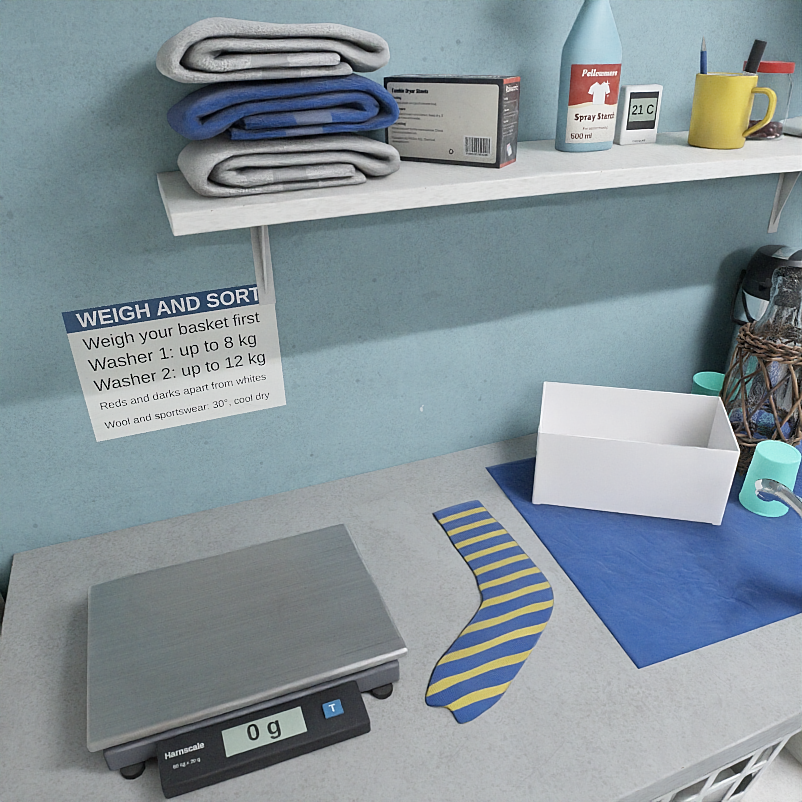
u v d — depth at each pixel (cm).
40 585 93.5
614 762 69.3
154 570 88.2
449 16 87.4
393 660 77.0
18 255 81.9
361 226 96.4
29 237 81.4
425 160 84.4
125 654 76.1
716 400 110.1
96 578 94.7
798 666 78.9
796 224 127.3
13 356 87.0
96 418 95.0
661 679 78.2
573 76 85.2
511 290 110.5
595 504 105.3
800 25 107.2
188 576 87.2
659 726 72.8
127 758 68.2
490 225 103.7
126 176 82.4
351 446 113.1
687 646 82.2
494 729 73.2
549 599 89.5
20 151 76.9
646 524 102.7
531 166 81.4
